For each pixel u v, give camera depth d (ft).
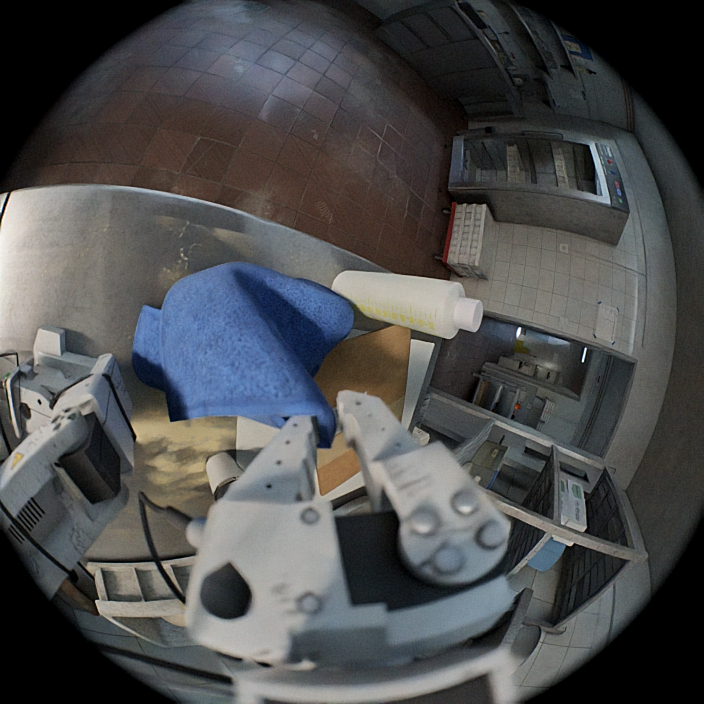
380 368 1.257
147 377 0.484
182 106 1.417
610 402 6.637
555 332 5.077
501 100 4.250
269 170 2.863
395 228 5.094
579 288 4.451
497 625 0.712
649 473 1.731
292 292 0.616
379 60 2.780
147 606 0.285
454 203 5.744
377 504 0.202
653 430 2.256
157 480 0.604
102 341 0.417
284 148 2.835
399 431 0.254
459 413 5.661
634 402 3.003
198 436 0.705
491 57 1.656
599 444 6.307
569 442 9.151
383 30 1.790
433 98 4.472
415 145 4.677
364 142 3.726
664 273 1.894
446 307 0.610
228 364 0.330
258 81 1.869
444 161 5.701
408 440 0.237
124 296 0.442
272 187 3.015
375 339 1.169
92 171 1.002
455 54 2.140
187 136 1.783
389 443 0.236
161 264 0.496
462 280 7.206
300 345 0.654
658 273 2.114
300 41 1.585
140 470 0.552
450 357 9.323
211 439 0.744
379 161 4.150
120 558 0.424
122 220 0.363
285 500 0.174
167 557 0.630
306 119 2.789
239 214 0.604
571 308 4.687
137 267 0.447
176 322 0.413
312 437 0.276
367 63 2.694
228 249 0.623
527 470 3.232
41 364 0.224
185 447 0.676
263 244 0.694
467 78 3.031
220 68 1.298
